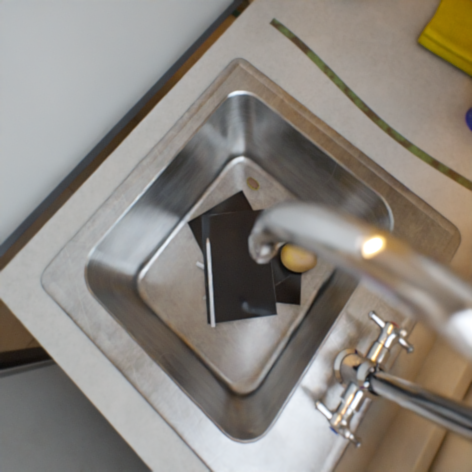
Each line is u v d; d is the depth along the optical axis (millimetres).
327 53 568
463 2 591
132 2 472
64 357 433
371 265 119
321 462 405
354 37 578
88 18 430
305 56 566
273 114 543
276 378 537
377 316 398
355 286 473
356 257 123
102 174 501
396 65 565
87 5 418
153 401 418
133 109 639
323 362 435
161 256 672
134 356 433
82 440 646
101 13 441
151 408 419
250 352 627
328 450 409
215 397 502
